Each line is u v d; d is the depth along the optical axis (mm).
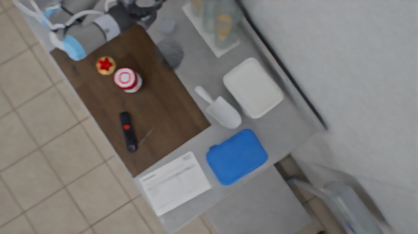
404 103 613
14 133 1988
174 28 1108
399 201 925
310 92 1021
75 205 1956
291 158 1973
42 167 1973
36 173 1970
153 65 1123
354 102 794
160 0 920
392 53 555
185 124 1108
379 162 882
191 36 1132
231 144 1033
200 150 1103
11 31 2035
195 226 1945
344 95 819
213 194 1092
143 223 1947
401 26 497
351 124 892
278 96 1044
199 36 1132
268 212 1872
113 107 1113
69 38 774
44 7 1140
